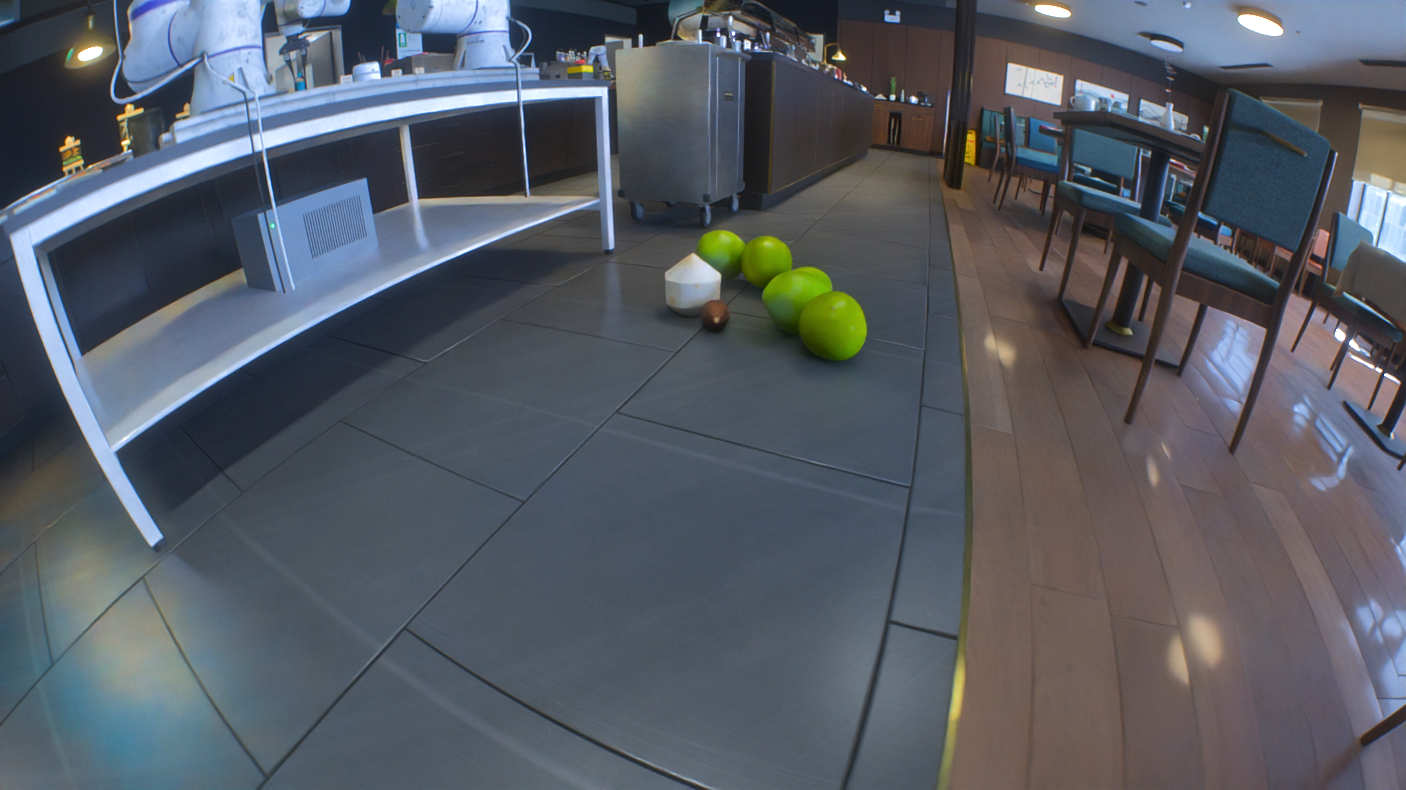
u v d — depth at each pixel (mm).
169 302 1504
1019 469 916
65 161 1009
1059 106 6646
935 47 7116
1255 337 1722
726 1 2777
